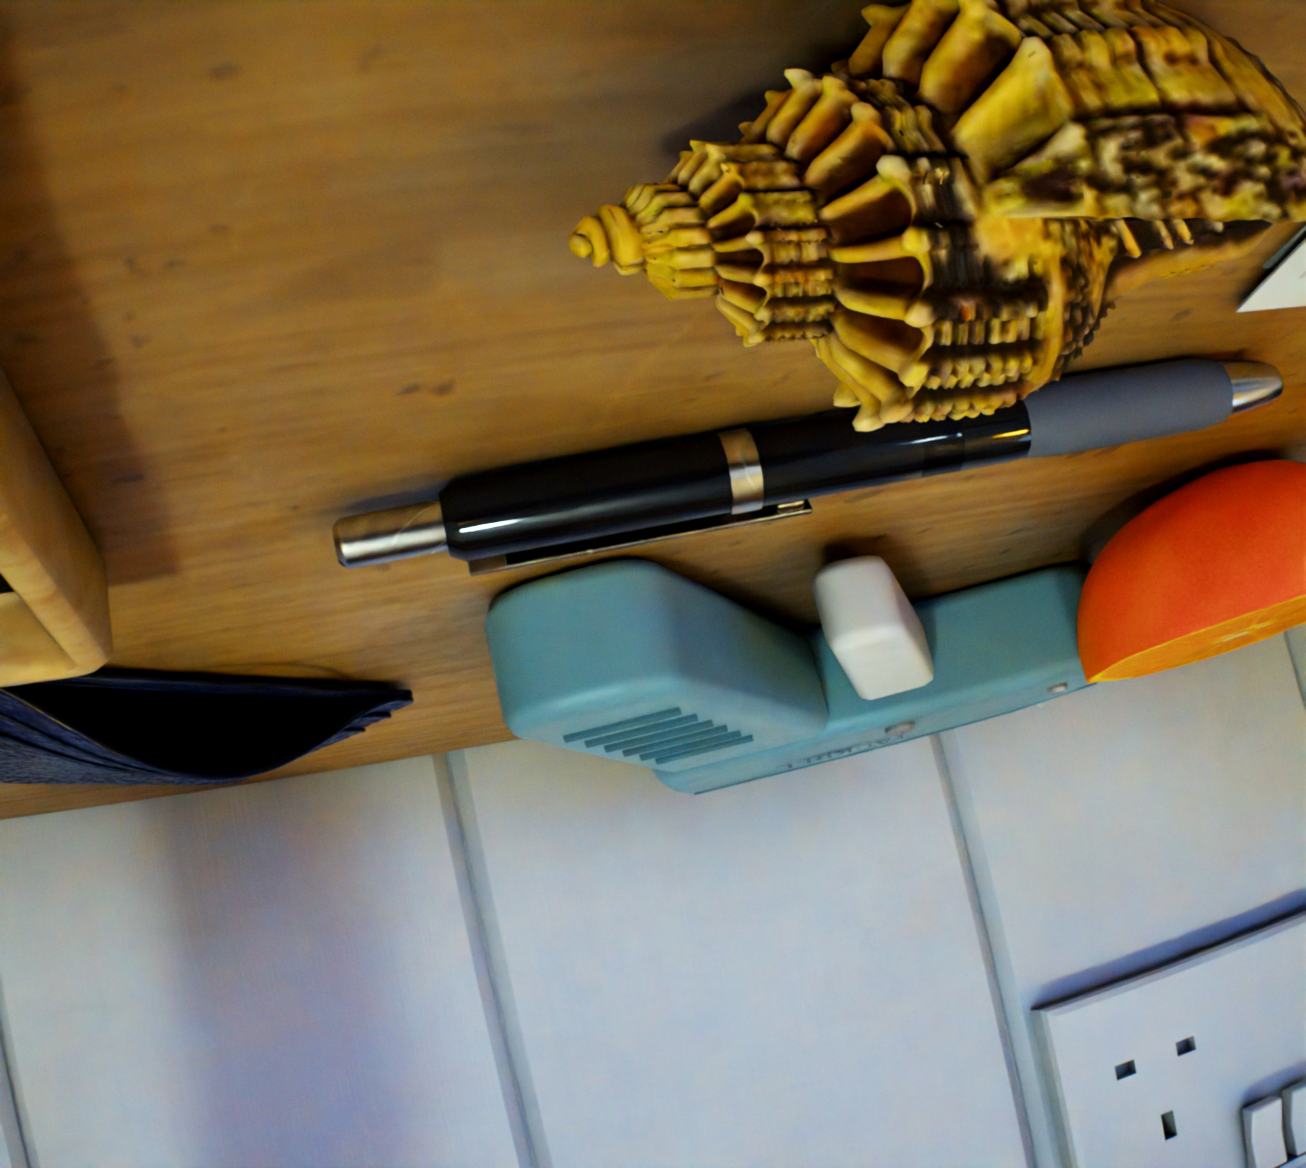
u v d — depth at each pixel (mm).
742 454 165
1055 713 383
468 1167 316
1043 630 284
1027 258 82
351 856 338
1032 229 81
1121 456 221
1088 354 171
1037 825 371
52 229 95
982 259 81
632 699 206
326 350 127
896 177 79
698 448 166
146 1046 312
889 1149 334
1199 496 229
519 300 127
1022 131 79
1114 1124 336
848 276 86
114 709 225
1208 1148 337
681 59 95
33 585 124
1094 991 351
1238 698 396
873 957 351
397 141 97
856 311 88
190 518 159
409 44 87
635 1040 334
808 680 278
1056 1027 343
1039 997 354
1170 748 386
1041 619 285
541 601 210
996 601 287
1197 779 384
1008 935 359
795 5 91
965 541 253
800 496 169
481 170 104
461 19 85
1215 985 354
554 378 145
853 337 87
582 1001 336
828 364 95
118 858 327
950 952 355
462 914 338
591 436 163
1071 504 244
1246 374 176
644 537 172
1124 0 82
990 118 79
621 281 127
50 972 313
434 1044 326
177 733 252
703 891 350
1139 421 173
